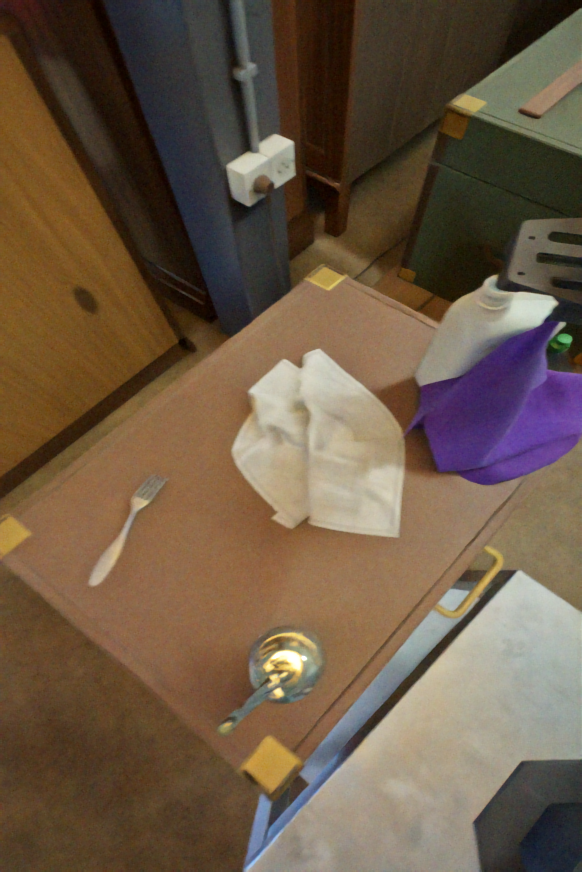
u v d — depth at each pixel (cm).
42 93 61.2
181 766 93.9
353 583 49.8
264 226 92.9
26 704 99.2
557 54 74.9
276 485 54.4
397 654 82.3
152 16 56.0
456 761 48.9
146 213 105.9
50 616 106.4
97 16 62.8
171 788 92.5
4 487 116.0
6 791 92.9
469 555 50.7
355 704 79.3
